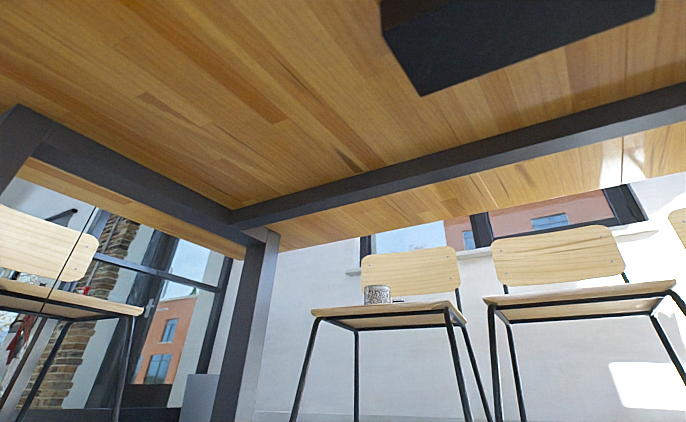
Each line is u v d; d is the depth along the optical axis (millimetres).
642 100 619
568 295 886
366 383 1872
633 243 1630
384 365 1876
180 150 788
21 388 1627
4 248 1268
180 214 943
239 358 927
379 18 509
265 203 977
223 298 2709
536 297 915
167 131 731
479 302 1815
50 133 692
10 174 620
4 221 1285
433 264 1561
